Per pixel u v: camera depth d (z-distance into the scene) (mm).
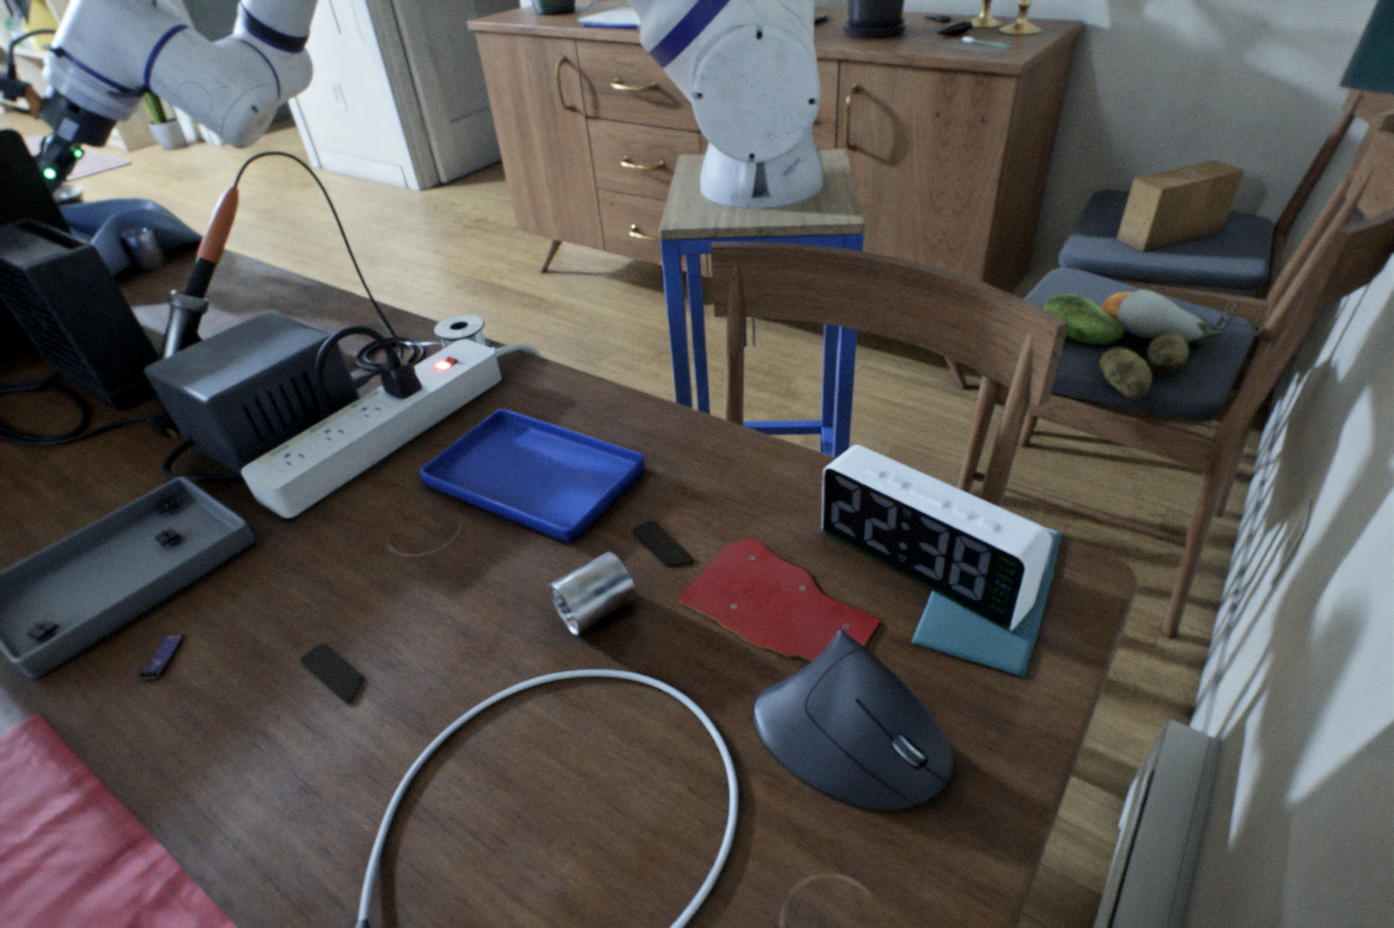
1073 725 479
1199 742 1066
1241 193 1832
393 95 3309
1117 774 1243
